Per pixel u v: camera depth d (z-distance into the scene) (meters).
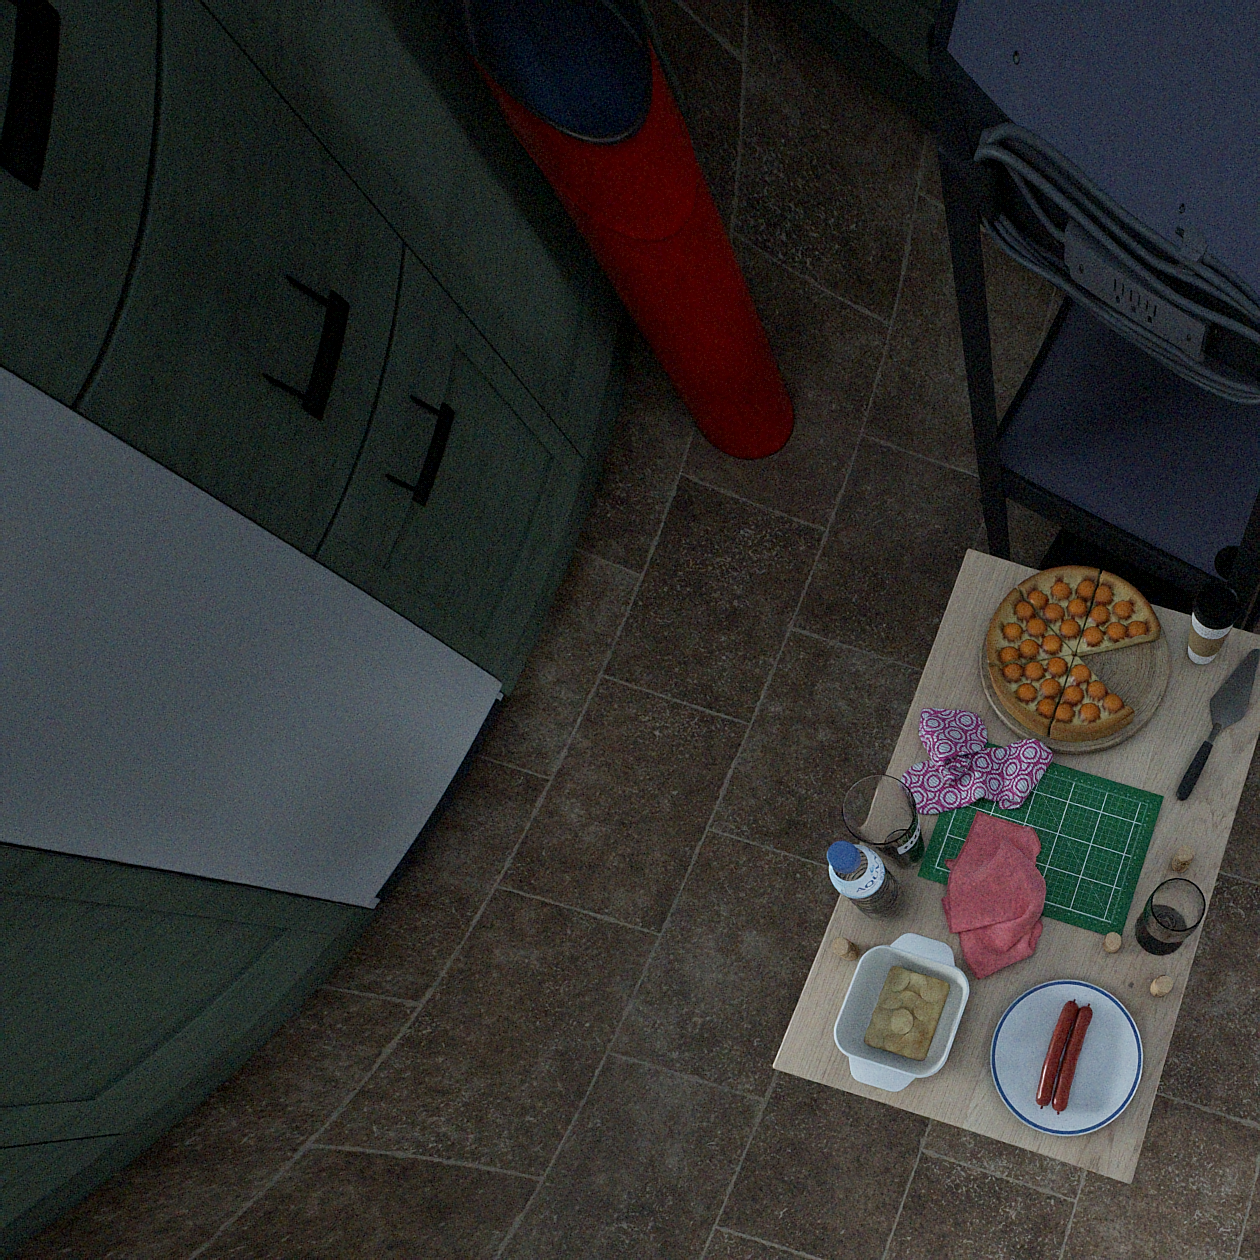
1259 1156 1.800
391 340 1.685
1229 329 0.974
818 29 2.283
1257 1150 1.801
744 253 2.224
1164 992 0.934
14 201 1.433
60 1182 1.680
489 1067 1.815
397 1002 1.842
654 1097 1.805
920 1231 1.755
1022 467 1.372
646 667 2.015
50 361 1.437
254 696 1.559
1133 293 0.982
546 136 1.687
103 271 1.469
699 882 1.907
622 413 2.139
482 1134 1.787
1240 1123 1.812
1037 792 1.031
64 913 1.535
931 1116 0.948
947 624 1.080
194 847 1.562
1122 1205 1.772
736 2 2.299
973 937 0.983
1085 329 1.420
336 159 1.656
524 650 1.998
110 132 1.491
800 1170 1.777
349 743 1.662
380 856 1.756
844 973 0.981
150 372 1.487
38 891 1.505
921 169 2.278
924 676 1.064
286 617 1.569
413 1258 1.743
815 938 1.884
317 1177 1.774
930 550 2.097
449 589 1.775
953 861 1.006
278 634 1.565
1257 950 1.895
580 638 2.025
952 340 2.211
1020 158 0.987
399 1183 1.770
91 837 1.496
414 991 1.847
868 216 2.253
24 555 1.412
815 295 2.217
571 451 1.959
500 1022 1.835
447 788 1.888
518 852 1.914
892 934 0.992
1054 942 0.993
